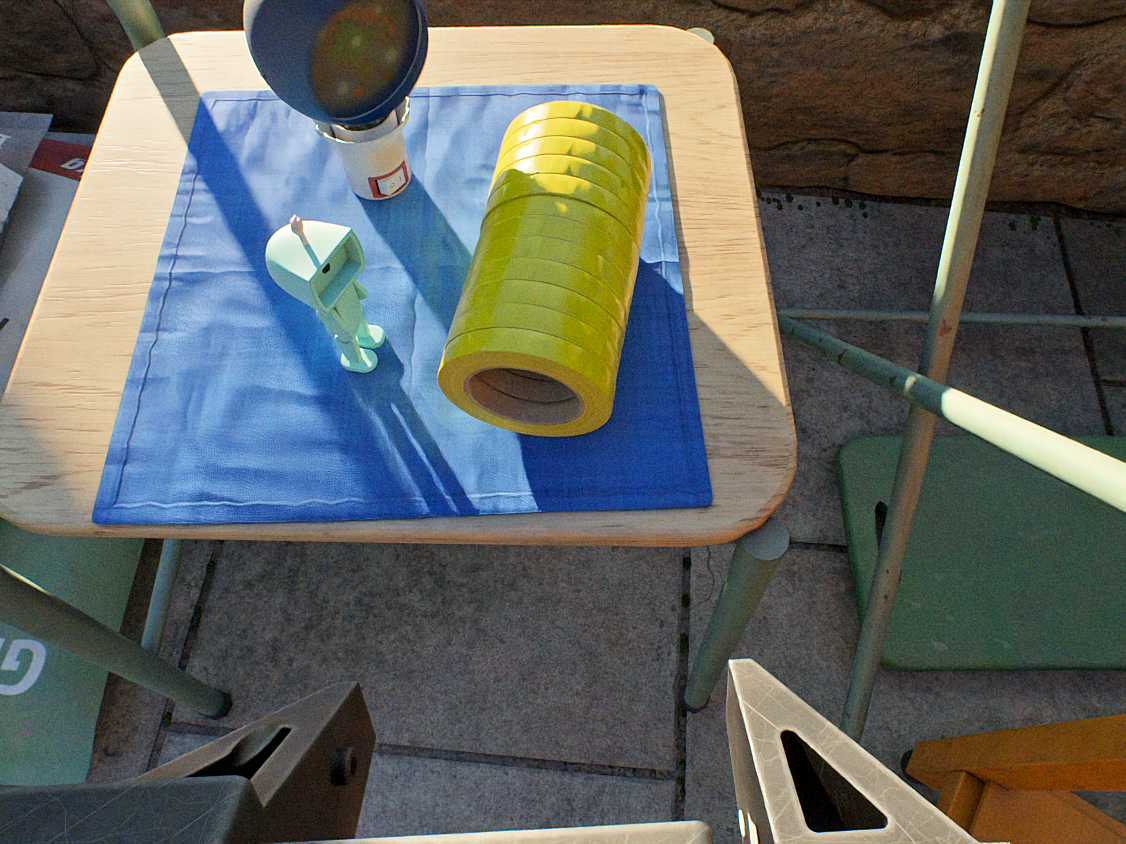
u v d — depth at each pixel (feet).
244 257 1.324
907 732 2.390
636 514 1.132
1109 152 3.112
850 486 2.662
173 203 1.377
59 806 0.304
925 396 1.386
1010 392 2.948
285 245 1.012
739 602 1.340
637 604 2.559
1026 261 3.240
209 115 1.477
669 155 1.455
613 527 1.122
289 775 0.352
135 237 1.346
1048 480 2.683
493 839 0.282
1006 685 2.459
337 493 1.134
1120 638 2.438
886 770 0.384
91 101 3.338
